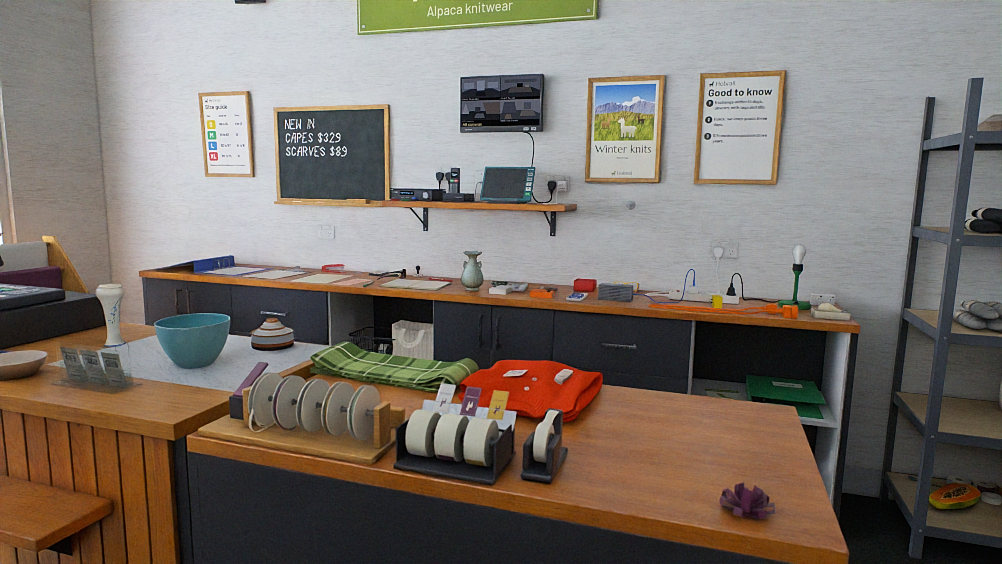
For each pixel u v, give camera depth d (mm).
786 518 1003
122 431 1391
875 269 2838
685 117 3003
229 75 3787
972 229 2416
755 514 1009
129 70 4021
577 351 2838
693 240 3070
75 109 4002
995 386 2754
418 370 1682
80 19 3995
